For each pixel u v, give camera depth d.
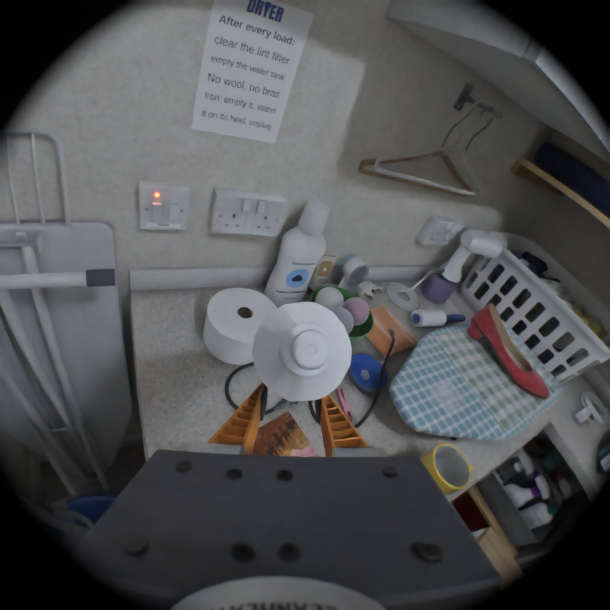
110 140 0.428
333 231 0.771
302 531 0.079
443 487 0.469
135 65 0.370
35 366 0.495
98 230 0.495
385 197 0.755
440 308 1.019
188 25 0.359
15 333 0.425
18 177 0.399
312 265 0.692
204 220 0.603
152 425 0.470
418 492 0.097
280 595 0.050
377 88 0.535
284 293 0.725
